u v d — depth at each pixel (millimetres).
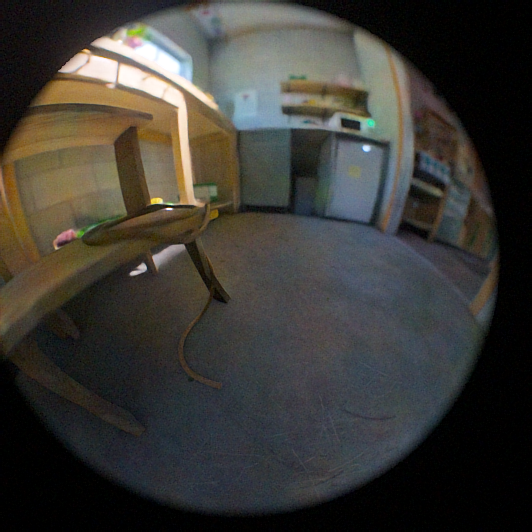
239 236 797
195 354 229
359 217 1100
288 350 232
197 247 288
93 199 551
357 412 102
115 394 129
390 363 150
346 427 88
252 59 775
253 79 973
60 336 169
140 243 126
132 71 146
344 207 1116
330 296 350
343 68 516
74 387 59
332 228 943
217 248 657
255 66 842
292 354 224
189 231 272
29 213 204
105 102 190
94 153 456
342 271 452
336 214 1179
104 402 85
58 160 271
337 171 979
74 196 433
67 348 162
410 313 231
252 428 118
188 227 194
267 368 205
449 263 391
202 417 131
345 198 1071
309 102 907
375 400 105
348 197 1055
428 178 571
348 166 916
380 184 861
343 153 875
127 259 114
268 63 778
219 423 125
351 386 145
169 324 288
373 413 87
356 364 178
